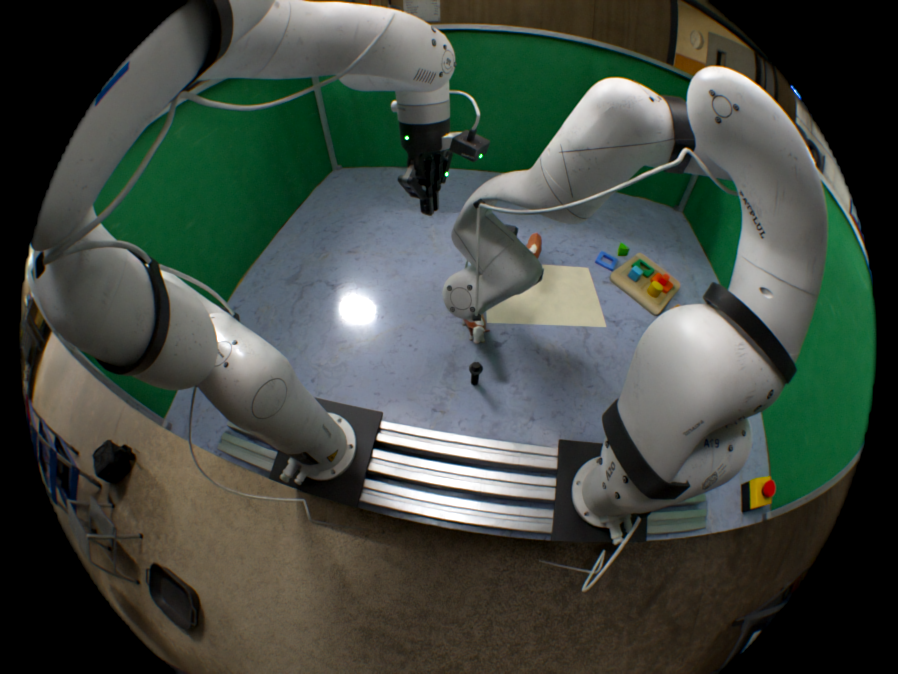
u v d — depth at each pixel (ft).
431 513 1.550
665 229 3.188
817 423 1.083
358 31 0.555
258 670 2.290
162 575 2.913
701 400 0.503
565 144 0.814
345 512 4.022
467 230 1.373
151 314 0.530
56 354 5.730
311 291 2.665
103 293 0.384
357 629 3.034
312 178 3.673
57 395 4.694
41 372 5.158
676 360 0.557
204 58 0.247
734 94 0.292
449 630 3.066
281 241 3.131
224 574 3.261
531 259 1.370
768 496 1.233
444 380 2.152
